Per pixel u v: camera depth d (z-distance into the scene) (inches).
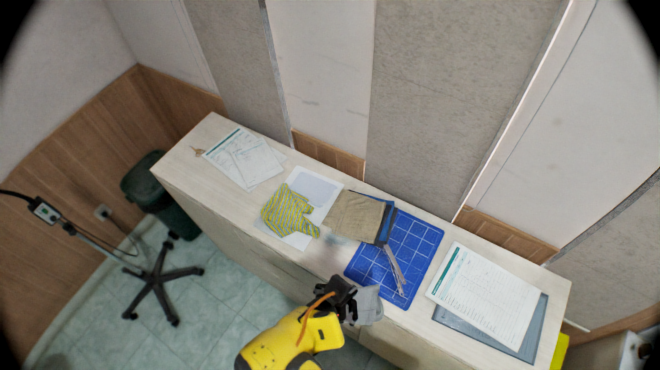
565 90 23.14
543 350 31.56
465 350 32.32
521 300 34.43
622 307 35.89
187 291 76.45
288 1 31.62
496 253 37.96
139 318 73.10
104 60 57.27
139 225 83.59
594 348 45.42
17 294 57.86
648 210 24.60
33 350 65.19
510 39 21.96
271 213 41.42
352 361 66.42
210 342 69.73
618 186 26.12
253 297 74.99
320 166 46.63
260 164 47.14
